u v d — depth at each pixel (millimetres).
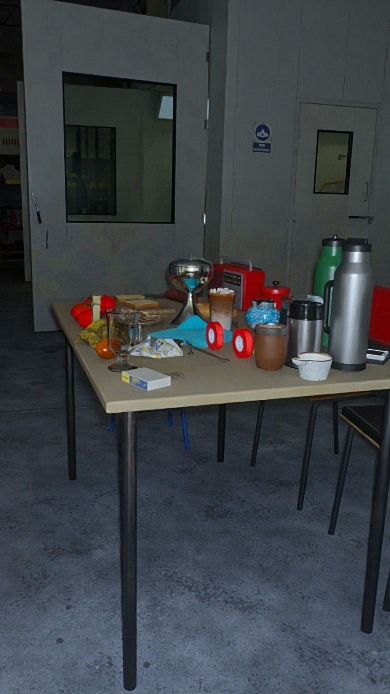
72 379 2309
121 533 2028
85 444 2767
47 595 1699
